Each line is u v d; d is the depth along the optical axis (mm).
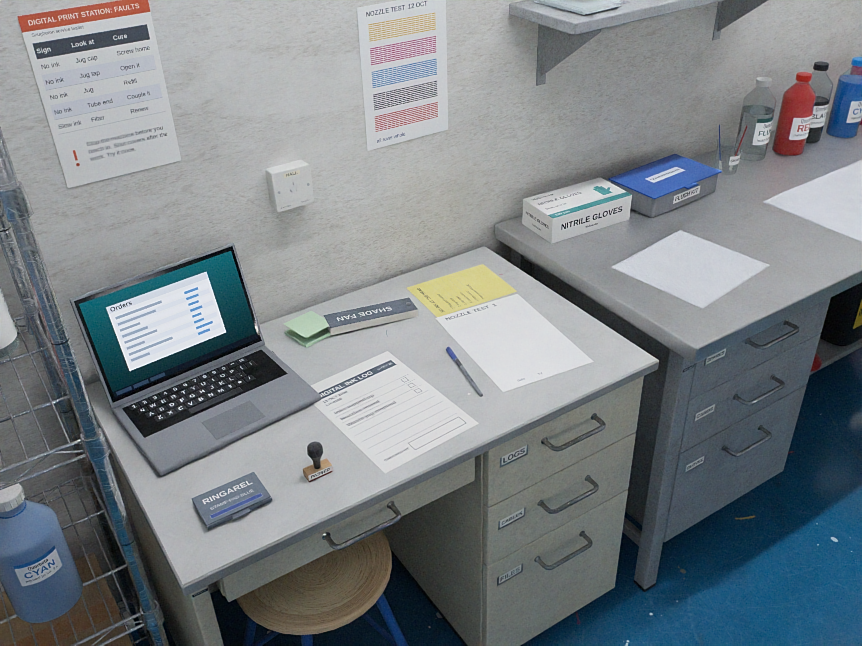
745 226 2067
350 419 1585
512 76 1956
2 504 1353
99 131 1505
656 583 2172
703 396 1856
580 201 2056
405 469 1470
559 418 1648
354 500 1412
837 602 2109
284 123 1695
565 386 1648
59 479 1788
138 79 1501
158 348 1641
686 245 1996
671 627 2063
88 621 1685
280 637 2073
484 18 1841
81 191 1537
